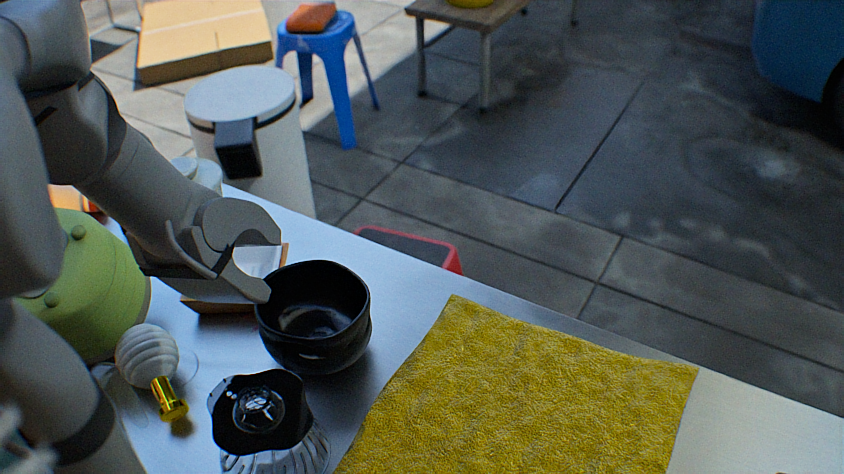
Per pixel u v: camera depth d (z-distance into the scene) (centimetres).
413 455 65.7
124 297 72.6
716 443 65.3
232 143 161.9
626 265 208.5
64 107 41.1
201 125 168.9
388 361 75.4
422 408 70.0
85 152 43.6
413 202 234.9
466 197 236.3
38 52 33.9
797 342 181.2
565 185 240.4
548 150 257.5
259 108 168.7
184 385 72.9
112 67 330.1
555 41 332.3
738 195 234.4
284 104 172.9
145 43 324.8
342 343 69.4
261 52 320.3
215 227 54.4
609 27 346.4
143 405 70.7
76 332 68.6
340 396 71.8
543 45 328.6
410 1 376.5
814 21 231.5
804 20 234.5
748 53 329.6
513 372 73.3
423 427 68.2
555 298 198.8
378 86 298.9
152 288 84.8
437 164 251.8
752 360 177.4
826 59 235.9
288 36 239.2
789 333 183.7
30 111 40.3
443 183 242.8
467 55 320.7
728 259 209.0
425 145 261.6
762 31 252.0
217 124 165.6
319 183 245.5
